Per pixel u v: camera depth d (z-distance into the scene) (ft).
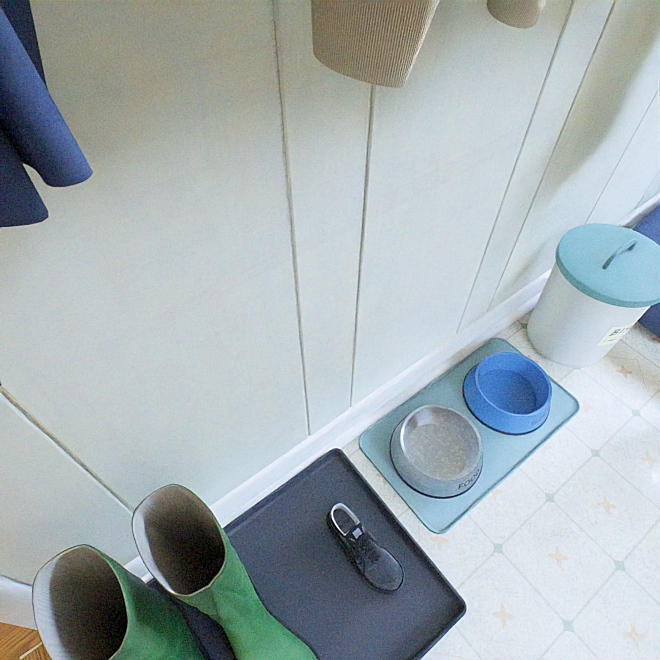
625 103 2.701
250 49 1.146
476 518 2.970
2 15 0.632
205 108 1.171
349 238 1.893
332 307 2.153
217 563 2.691
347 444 3.270
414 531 2.923
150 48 1.009
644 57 2.476
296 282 1.875
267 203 1.501
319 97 1.362
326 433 3.049
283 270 1.765
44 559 2.022
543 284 3.944
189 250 1.428
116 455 1.863
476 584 2.745
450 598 2.690
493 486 3.078
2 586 1.905
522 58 1.835
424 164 1.885
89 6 0.899
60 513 1.880
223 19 1.063
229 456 2.476
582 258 3.136
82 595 1.939
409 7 0.895
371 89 1.480
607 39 2.133
